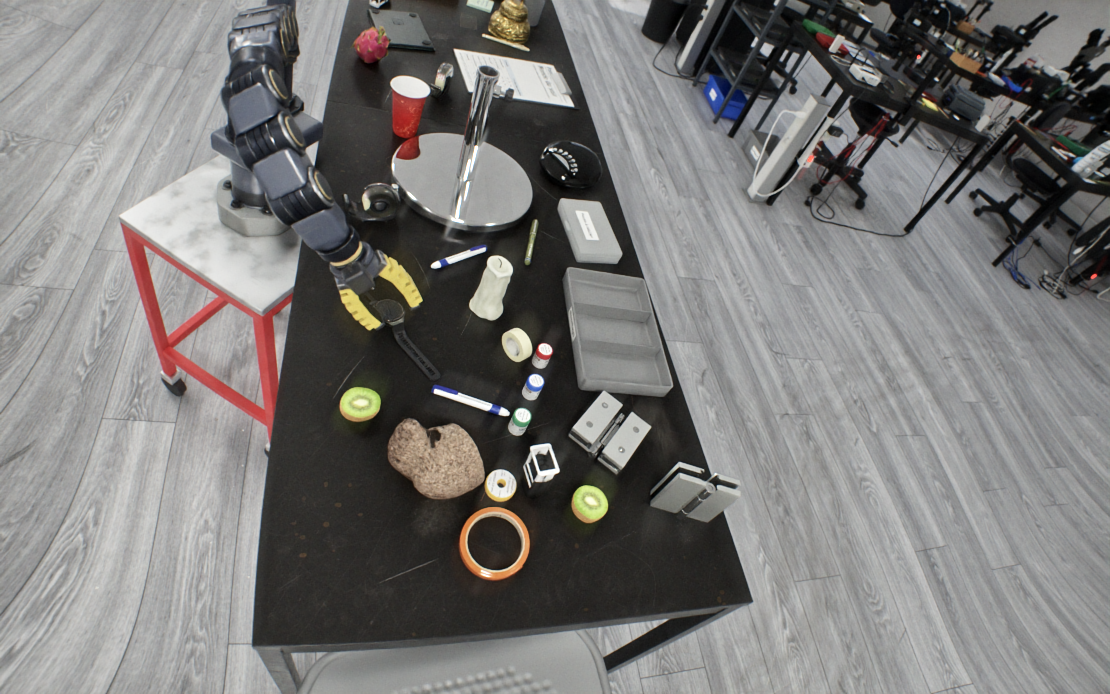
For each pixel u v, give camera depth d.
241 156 0.530
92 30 2.284
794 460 2.059
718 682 1.484
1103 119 3.710
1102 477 2.650
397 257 1.042
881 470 2.171
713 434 2.012
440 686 0.878
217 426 1.478
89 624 1.127
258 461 1.460
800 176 3.528
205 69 2.363
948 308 3.134
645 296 1.157
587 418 0.911
